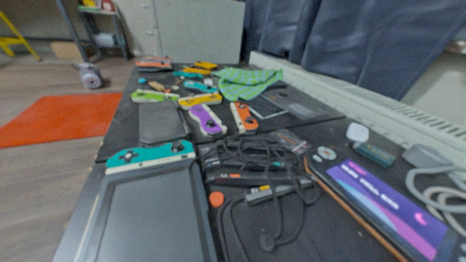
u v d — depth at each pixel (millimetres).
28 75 1406
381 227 154
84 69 1243
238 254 137
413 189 210
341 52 476
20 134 798
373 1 404
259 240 147
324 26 458
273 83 523
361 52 446
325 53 493
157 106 297
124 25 2181
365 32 428
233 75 525
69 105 1064
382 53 384
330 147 252
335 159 229
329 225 166
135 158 195
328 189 196
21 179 611
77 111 1016
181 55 716
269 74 560
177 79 485
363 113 368
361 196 181
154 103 305
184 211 150
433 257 137
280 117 352
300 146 272
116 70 1757
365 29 427
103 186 161
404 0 331
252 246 143
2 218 499
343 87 439
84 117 971
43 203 548
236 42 774
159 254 121
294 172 203
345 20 440
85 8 1699
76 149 763
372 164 253
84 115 988
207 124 281
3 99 1051
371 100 372
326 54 494
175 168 189
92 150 768
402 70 365
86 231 128
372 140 313
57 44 1812
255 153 245
